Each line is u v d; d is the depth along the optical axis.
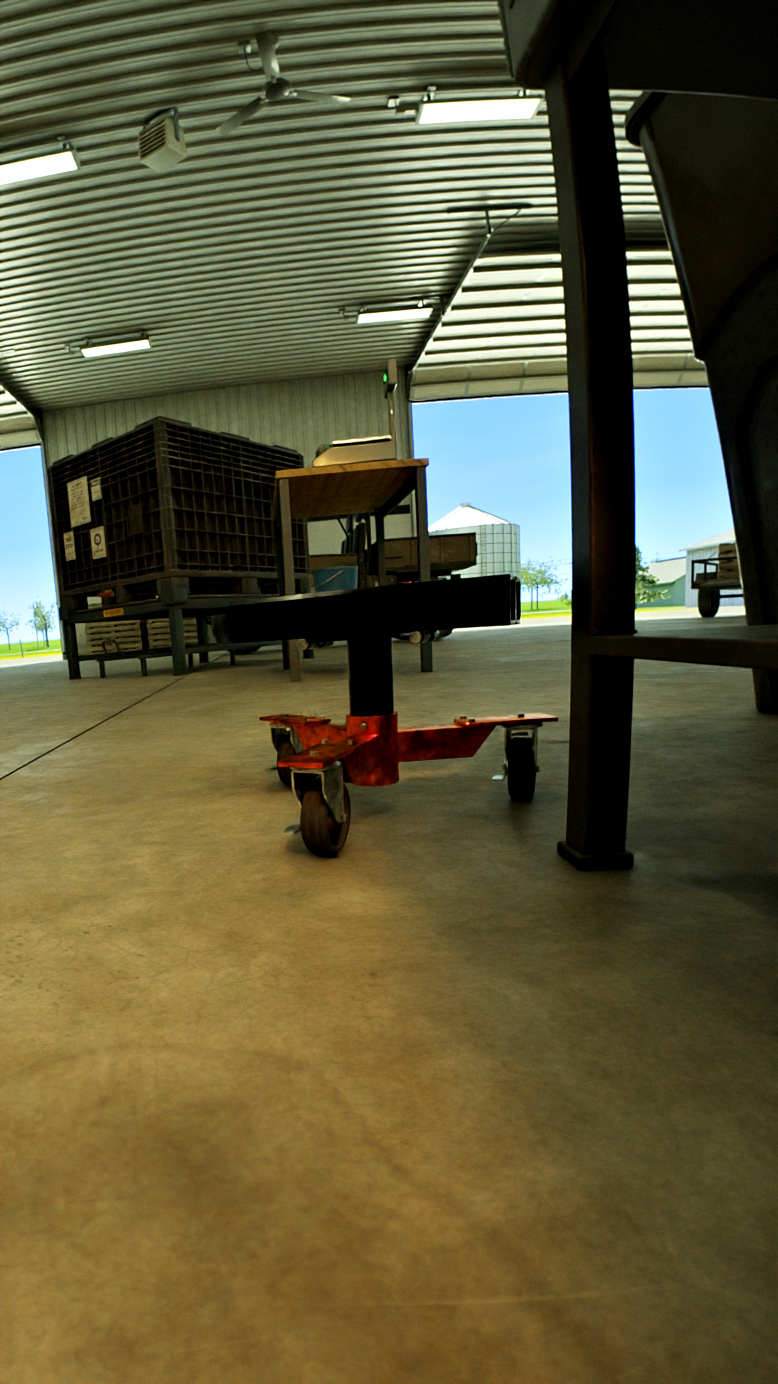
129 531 3.933
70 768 1.144
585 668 0.485
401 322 11.176
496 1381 0.159
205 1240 0.216
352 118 6.167
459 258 9.067
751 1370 0.146
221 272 9.139
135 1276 0.204
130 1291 0.198
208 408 13.800
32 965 0.431
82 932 0.477
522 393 13.150
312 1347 0.176
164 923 0.481
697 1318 0.165
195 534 3.891
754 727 1.003
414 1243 0.207
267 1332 0.181
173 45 5.102
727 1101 0.248
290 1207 0.227
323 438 13.686
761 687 1.118
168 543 3.739
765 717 1.082
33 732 1.711
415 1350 0.171
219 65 5.346
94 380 12.794
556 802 0.696
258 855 0.613
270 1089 0.292
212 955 0.426
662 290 9.405
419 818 0.684
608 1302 0.176
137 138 6.299
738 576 8.573
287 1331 0.181
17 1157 0.261
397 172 7.073
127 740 1.423
